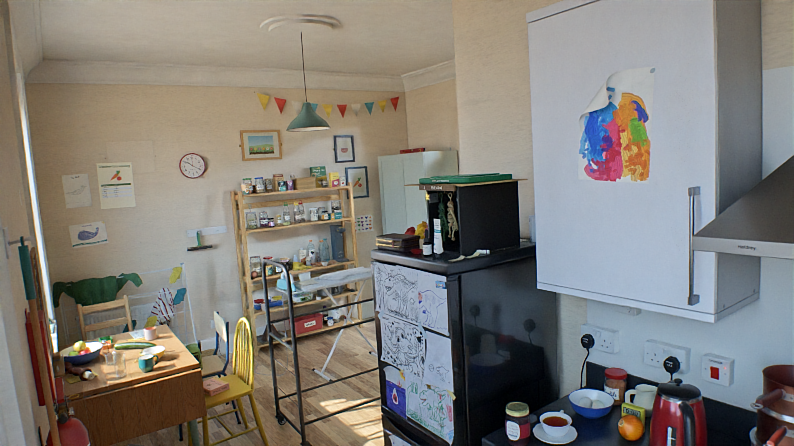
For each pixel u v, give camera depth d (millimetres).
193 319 5108
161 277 4911
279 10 3394
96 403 2682
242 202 5022
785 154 1394
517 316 1943
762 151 1445
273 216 5539
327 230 5927
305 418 3797
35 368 1470
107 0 2931
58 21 3217
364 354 5049
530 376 2009
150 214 4823
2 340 886
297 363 3230
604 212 1551
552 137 1677
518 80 2166
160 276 4905
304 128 4029
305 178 5441
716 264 1306
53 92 4306
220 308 5261
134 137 4703
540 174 1736
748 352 1533
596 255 1592
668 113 1353
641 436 1635
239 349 3536
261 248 5481
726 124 1294
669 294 1410
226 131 5194
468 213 1855
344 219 5691
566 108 1618
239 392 3285
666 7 1320
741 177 1367
